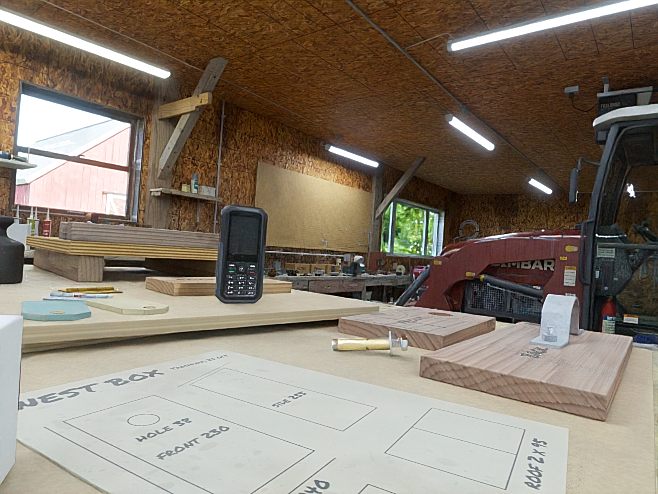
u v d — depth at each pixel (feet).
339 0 8.350
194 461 0.658
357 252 21.678
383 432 0.817
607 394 0.965
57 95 10.902
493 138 17.010
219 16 9.231
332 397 0.996
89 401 0.864
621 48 9.305
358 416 0.890
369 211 22.249
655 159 10.794
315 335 1.740
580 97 12.225
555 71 10.710
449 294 11.552
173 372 1.100
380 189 22.759
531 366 1.182
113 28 10.030
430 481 0.646
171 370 1.116
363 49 10.329
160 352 1.307
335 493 0.597
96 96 11.440
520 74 11.047
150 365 1.146
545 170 22.021
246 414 0.860
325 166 19.335
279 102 14.548
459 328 1.765
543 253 9.707
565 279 9.349
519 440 0.817
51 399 0.858
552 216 28.502
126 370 1.087
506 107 13.494
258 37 10.072
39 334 1.165
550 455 0.758
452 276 10.961
